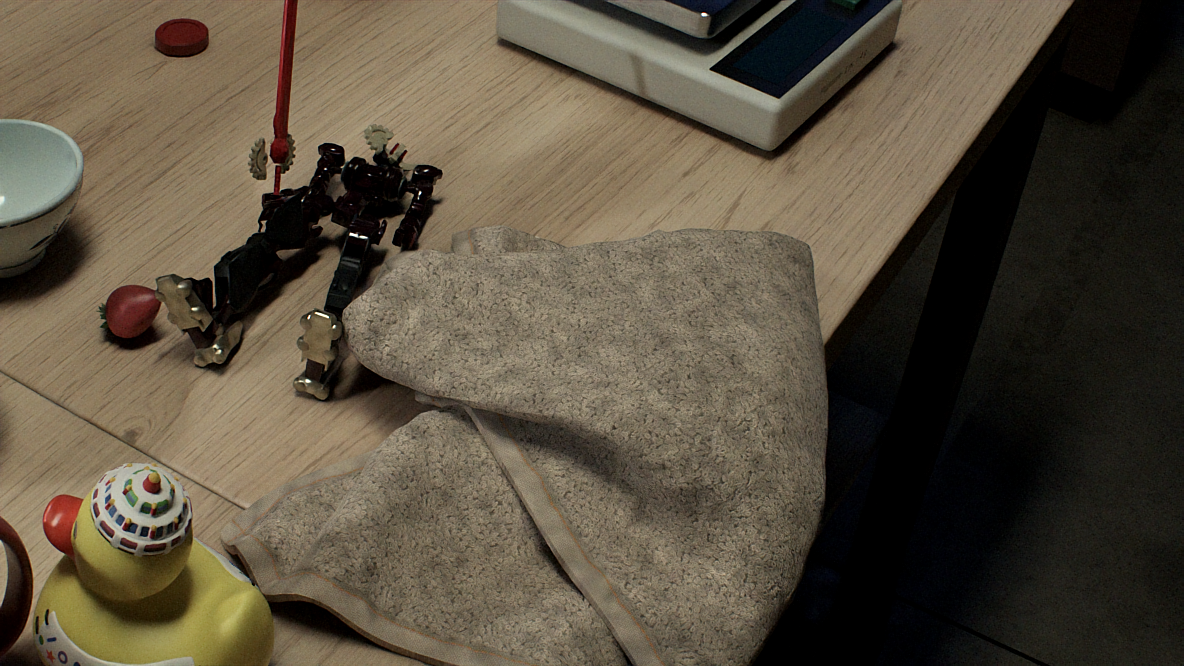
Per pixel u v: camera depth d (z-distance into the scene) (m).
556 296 0.691
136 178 0.823
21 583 0.564
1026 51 1.019
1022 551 1.772
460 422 0.674
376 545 0.626
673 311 0.690
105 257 0.773
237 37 0.936
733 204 0.856
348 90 0.904
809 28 0.933
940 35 1.022
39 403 0.693
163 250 0.781
